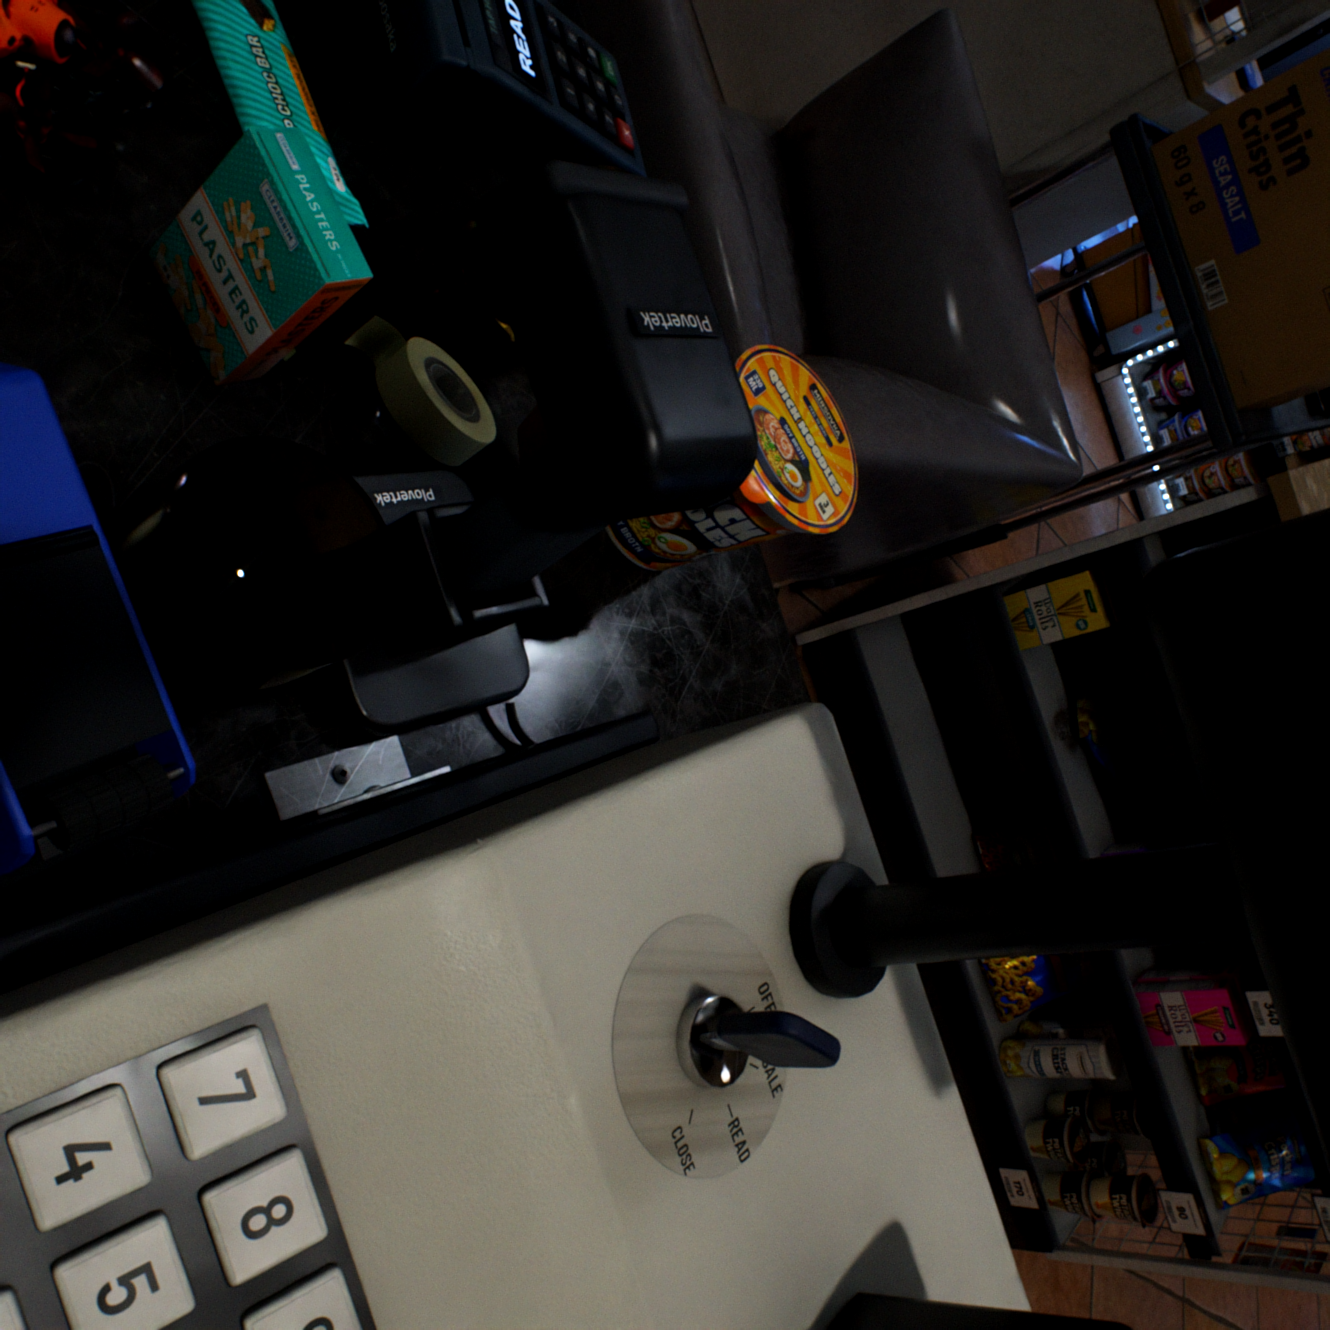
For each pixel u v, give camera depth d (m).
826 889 0.309
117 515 0.401
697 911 0.283
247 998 0.216
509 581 0.428
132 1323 0.194
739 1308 0.262
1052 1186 2.056
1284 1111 1.965
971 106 1.486
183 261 0.422
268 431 0.453
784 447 0.523
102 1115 0.197
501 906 0.242
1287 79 1.425
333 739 0.441
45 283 0.402
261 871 0.297
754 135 1.557
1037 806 2.254
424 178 0.548
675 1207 0.255
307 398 0.470
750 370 0.518
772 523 0.528
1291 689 0.214
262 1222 0.207
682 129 0.985
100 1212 0.198
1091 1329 0.248
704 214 0.976
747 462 0.374
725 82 2.223
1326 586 0.206
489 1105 0.237
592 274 0.337
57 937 0.259
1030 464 1.332
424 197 0.545
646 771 0.288
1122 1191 1.966
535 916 0.246
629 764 0.328
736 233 0.985
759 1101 0.282
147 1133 0.204
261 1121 0.210
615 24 1.020
